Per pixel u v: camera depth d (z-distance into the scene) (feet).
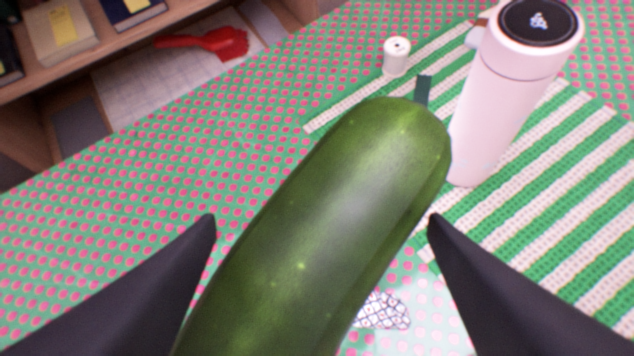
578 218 1.356
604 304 1.217
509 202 1.414
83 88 4.147
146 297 0.236
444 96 1.684
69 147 3.711
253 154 1.667
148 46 4.351
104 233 1.565
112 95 4.038
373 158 0.312
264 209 0.345
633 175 1.409
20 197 1.704
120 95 4.023
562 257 1.299
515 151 1.512
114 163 1.734
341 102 1.738
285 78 1.863
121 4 3.020
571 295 1.240
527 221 1.372
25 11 3.119
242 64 1.945
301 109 1.757
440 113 1.643
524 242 1.338
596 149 1.476
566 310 0.212
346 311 0.316
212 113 1.810
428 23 1.926
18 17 3.163
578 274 1.268
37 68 2.893
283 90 1.827
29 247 1.576
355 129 0.330
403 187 0.313
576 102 1.588
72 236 1.577
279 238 0.311
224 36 3.953
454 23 1.892
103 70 4.244
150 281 0.249
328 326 0.307
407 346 1.231
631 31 1.742
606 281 1.249
